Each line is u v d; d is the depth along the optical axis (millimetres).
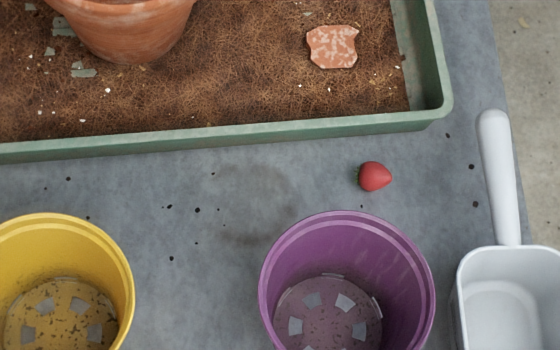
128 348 757
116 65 837
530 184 1780
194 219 799
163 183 808
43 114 814
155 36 784
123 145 785
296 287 784
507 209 746
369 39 865
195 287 779
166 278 780
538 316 785
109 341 757
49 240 707
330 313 779
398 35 872
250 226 801
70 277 774
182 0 723
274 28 861
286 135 808
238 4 866
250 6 867
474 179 832
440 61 813
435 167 833
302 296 782
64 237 702
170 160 816
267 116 828
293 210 809
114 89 828
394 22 876
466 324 782
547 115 1833
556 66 1872
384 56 860
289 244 699
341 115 835
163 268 782
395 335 737
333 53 852
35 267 740
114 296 738
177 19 779
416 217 816
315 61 845
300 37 860
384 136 840
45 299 766
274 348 767
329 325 775
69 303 765
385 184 803
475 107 857
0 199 792
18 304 761
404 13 878
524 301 792
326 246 738
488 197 758
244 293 780
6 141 802
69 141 761
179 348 761
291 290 784
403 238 696
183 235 794
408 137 841
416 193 823
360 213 697
